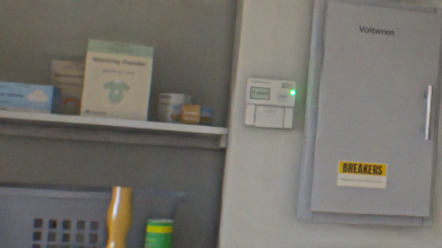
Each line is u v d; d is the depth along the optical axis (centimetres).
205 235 260.6
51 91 208.7
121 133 254.4
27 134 246.9
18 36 250.5
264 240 175.7
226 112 265.8
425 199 174.2
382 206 171.4
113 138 253.6
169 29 263.1
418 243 185.1
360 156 171.1
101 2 258.0
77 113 233.1
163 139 257.7
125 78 215.7
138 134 255.7
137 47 217.5
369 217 173.9
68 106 232.8
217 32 267.2
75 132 250.7
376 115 172.8
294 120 179.8
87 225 188.5
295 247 177.4
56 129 249.3
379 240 182.7
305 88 181.1
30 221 184.8
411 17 176.9
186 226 259.2
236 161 175.5
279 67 179.9
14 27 250.4
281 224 177.0
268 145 177.7
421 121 175.5
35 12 252.4
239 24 205.9
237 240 174.1
